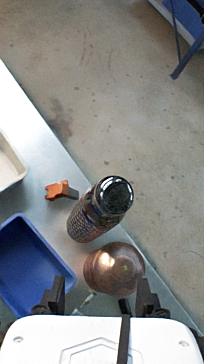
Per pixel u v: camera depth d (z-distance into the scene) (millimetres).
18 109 679
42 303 203
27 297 565
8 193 619
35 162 653
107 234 646
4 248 581
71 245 620
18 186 628
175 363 126
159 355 131
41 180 644
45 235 613
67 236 624
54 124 1622
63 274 585
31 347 133
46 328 148
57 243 615
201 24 1580
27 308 559
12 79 697
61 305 212
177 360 128
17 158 579
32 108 688
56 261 556
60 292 207
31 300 565
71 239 624
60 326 150
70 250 617
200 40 1581
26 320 153
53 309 194
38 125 679
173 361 128
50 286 582
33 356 127
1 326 540
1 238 575
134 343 139
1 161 630
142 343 139
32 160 652
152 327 152
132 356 130
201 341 170
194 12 1567
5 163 631
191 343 141
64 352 132
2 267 570
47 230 617
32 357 126
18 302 556
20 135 662
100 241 638
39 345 135
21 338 141
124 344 135
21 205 619
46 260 595
